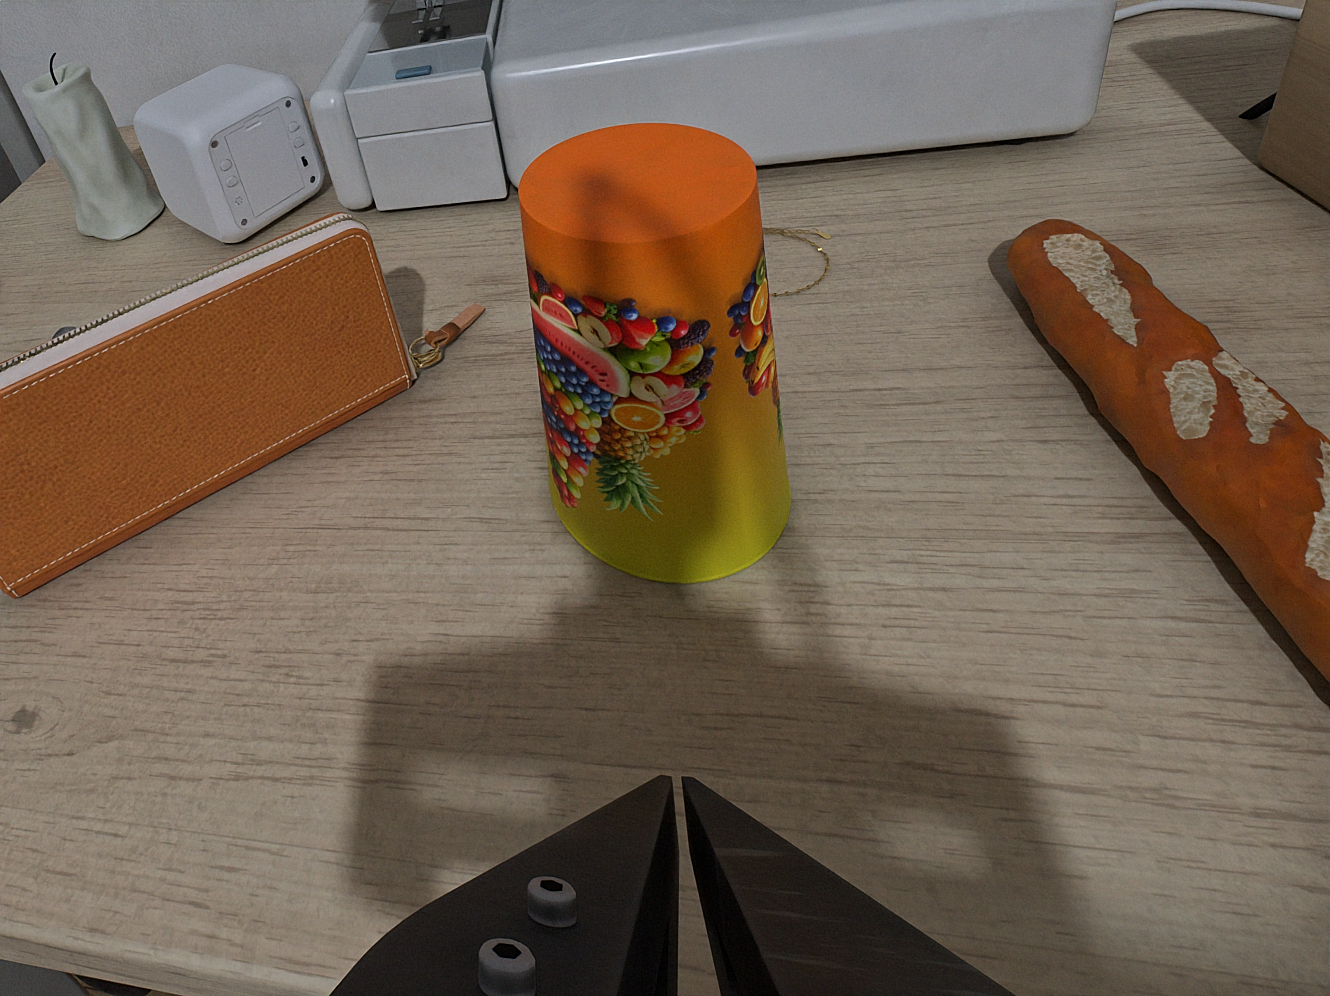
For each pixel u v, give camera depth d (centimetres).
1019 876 17.6
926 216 36.9
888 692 21.1
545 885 7.2
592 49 41.5
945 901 17.5
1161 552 22.5
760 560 25.0
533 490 29.1
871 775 19.7
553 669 23.6
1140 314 26.5
